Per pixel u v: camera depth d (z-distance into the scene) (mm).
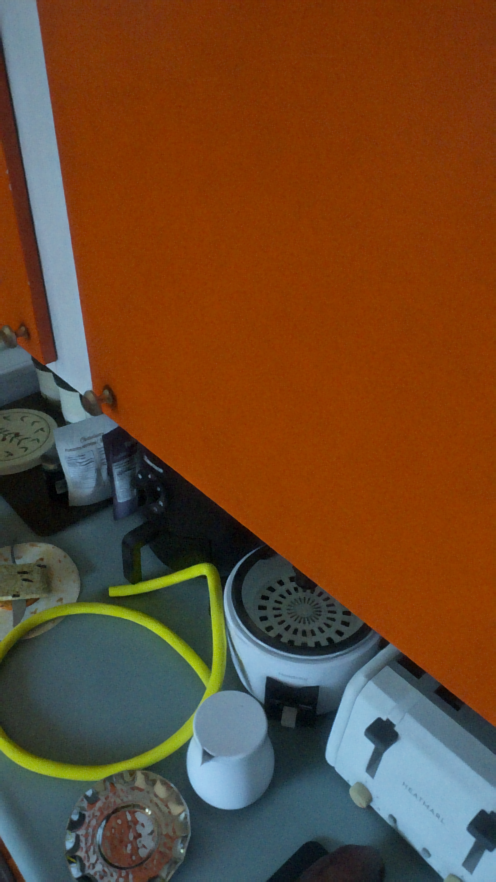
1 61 646
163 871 791
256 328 488
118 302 626
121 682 1002
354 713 801
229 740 806
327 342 438
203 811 858
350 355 427
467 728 748
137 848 818
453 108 314
